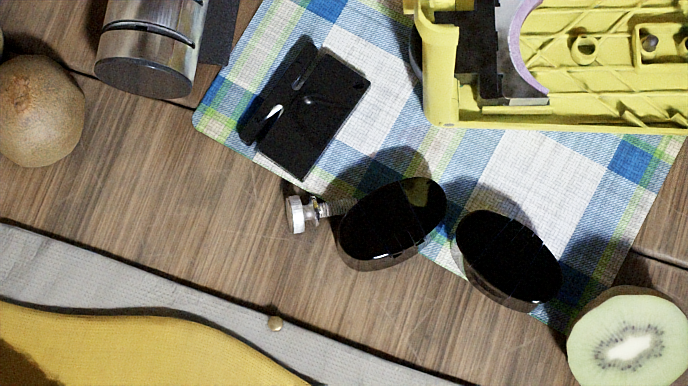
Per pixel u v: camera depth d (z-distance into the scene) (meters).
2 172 0.571
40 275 0.549
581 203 0.560
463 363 0.542
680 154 0.566
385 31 0.585
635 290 0.508
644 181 0.562
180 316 0.543
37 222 0.564
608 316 0.506
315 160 0.559
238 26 0.589
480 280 0.536
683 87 0.568
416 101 0.575
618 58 0.574
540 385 0.539
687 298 0.548
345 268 0.555
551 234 0.556
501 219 0.530
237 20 0.590
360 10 0.589
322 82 0.569
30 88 0.547
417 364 0.542
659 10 0.577
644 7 0.577
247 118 0.575
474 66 0.556
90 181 0.569
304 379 0.533
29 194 0.568
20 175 0.571
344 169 0.567
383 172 0.566
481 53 0.558
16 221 0.565
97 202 0.566
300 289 0.553
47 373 0.533
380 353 0.544
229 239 0.560
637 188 0.561
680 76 0.570
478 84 0.558
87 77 0.584
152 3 0.532
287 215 0.558
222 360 0.532
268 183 0.567
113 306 0.545
